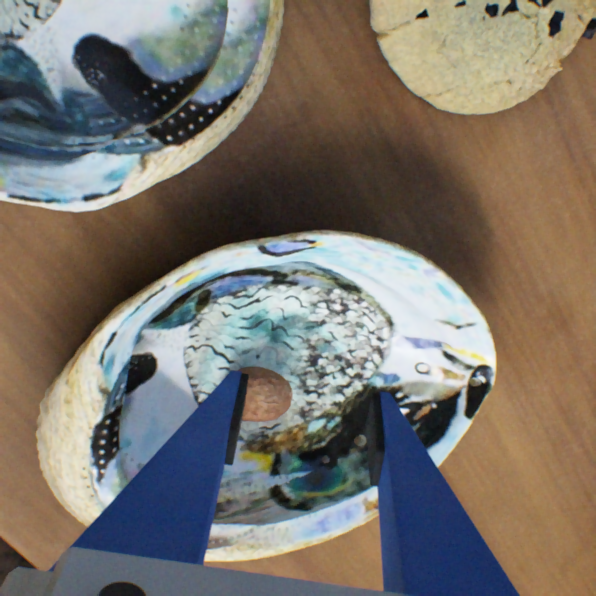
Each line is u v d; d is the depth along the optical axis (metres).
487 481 0.426
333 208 0.342
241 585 0.138
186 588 0.135
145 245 0.318
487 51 0.326
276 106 0.318
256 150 0.321
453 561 0.187
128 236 0.314
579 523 0.463
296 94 0.320
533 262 0.389
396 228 0.356
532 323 0.402
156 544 0.178
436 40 0.318
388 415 0.247
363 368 0.360
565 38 0.339
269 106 0.317
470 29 0.320
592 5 0.340
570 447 0.440
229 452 0.233
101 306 0.320
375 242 0.308
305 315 0.345
